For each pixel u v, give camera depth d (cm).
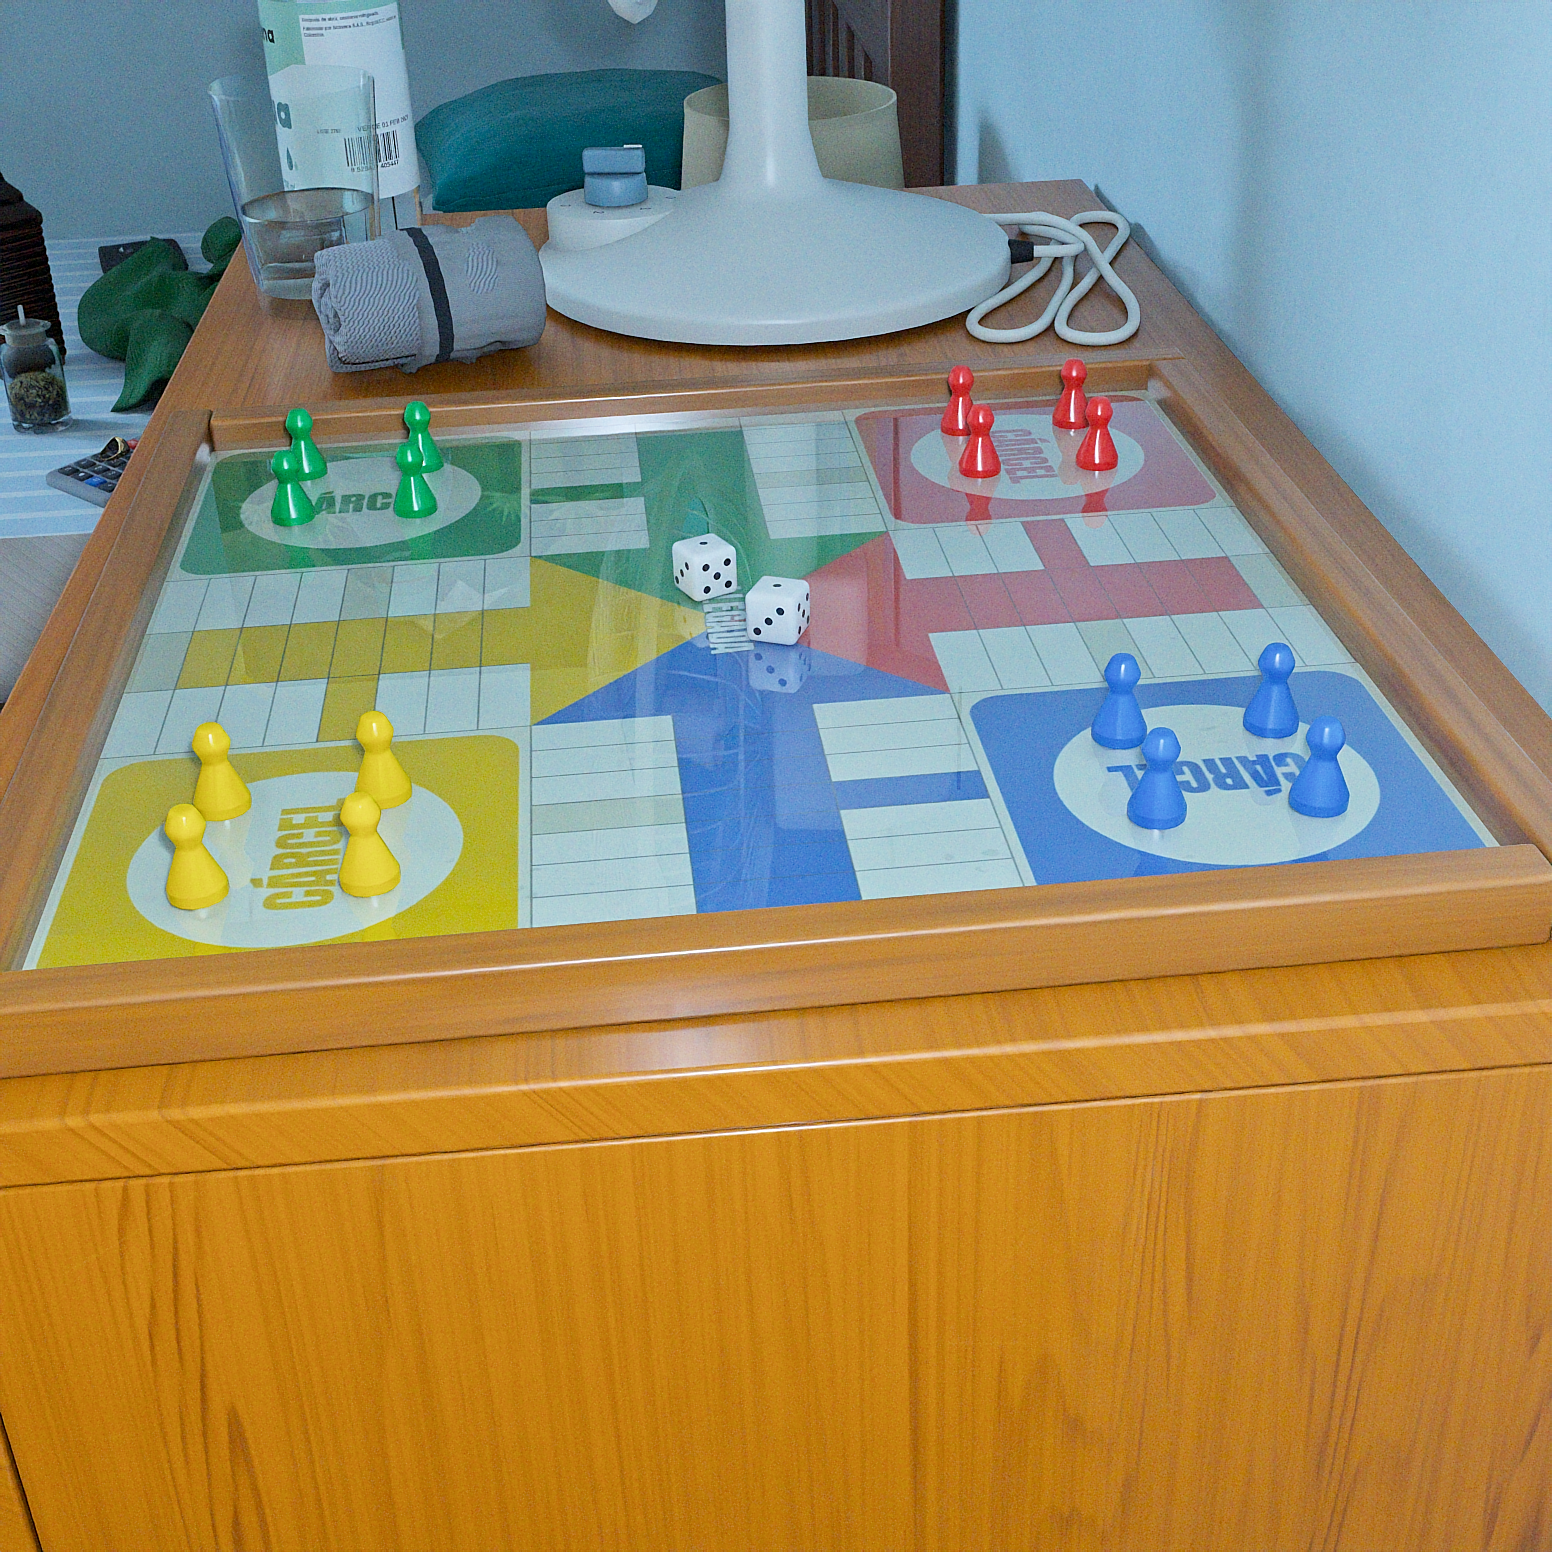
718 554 64.4
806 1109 47.0
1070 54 116.8
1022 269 98.9
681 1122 46.9
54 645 66.4
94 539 73.8
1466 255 64.4
